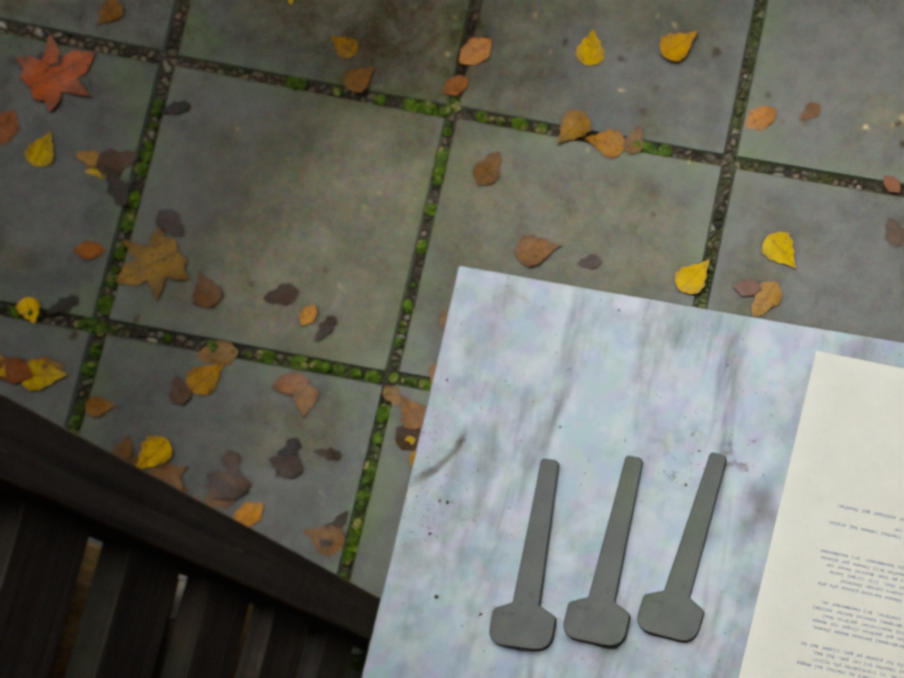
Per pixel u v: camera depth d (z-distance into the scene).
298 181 1.988
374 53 2.016
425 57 2.014
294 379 1.941
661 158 1.984
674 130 1.990
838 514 1.038
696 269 1.954
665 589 1.023
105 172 1.992
